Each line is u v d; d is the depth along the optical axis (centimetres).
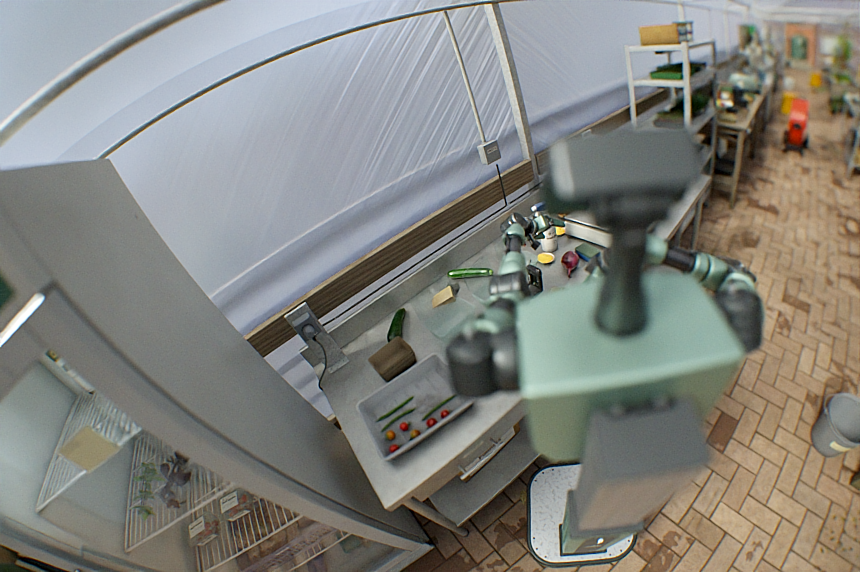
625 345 34.7
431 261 135.6
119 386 33.1
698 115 180.1
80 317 30.0
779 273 158.0
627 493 29.7
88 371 29.7
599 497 30.8
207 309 83.0
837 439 64.7
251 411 69.6
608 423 31.5
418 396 95.9
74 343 27.7
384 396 97.9
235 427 56.9
